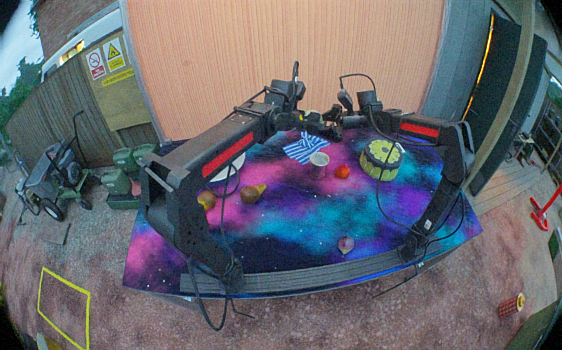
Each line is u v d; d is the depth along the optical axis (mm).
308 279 542
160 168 221
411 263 560
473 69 1318
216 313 1075
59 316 634
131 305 1007
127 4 447
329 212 720
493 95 1186
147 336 868
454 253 1229
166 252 606
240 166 803
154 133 1817
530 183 1609
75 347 502
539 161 2032
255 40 713
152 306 1041
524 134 1838
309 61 804
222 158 285
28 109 965
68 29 2315
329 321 1040
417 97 957
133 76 1294
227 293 448
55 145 1404
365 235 650
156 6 508
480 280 985
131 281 512
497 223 1315
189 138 1027
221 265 380
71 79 1087
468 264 1124
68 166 1271
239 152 320
